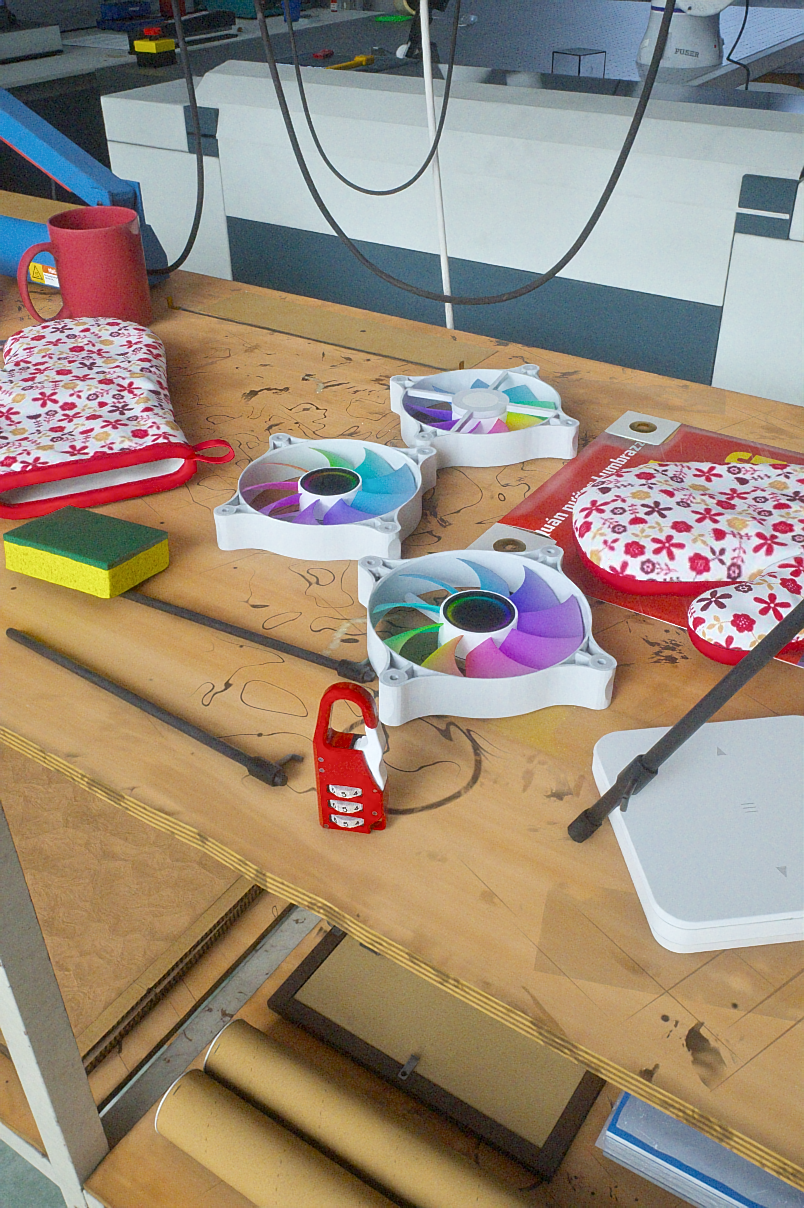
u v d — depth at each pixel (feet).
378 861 1.543
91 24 11.130
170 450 2.405
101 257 3.148
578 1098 3.451
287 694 1.857
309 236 4.226
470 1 12.219
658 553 2.012
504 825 1.597
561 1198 3.234
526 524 2.312
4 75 8.505
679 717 1.792
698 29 8.060
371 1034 3.657
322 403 2.855
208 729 1.784
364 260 3.261
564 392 2.891
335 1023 3.694
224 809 1.633
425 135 3.769
